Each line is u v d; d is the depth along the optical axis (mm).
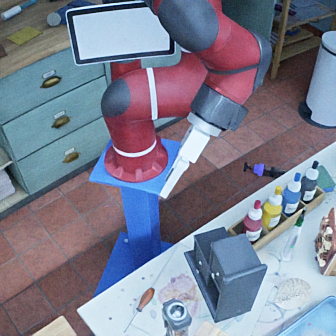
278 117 2690
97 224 2270
